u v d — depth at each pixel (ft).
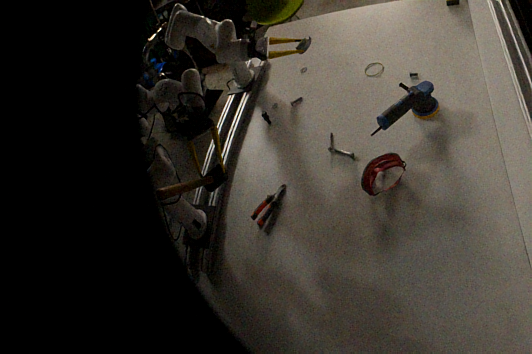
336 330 2.040
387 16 5.544
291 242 2.609
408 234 2.855
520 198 2.711
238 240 2.465
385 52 4.812
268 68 4.559
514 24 1.959
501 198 3.183
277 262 2.410
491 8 2.143
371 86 4.286
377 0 10.617
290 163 3.314
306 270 2.423
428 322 2.240
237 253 2.348
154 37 4.546
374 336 2.070
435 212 3.046
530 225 2.391
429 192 3.205
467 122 3.881
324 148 3.516
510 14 2.038
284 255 2.486
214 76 7.835
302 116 3.855
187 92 1.970
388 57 4.727
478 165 3.460
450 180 3.318
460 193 3.212
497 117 3.555
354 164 3.391
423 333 2.157
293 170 3.249
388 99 4.120
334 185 3.173
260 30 8.295
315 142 3.569
